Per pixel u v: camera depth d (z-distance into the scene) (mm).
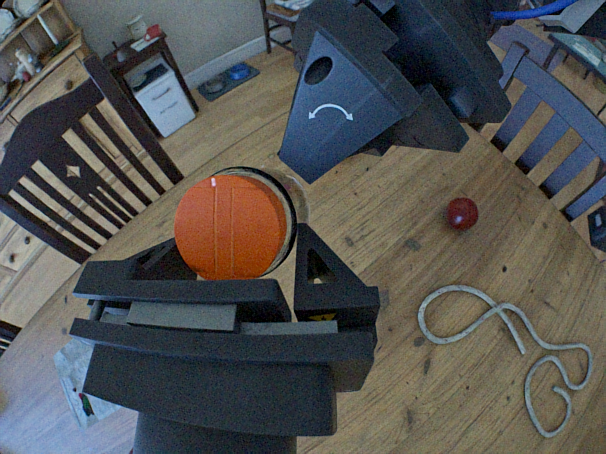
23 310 1247
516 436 319
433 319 436
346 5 59
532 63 417
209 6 1473
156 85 1372
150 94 1389
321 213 536
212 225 98
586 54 957
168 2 1258
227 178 96
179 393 57
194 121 1765
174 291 75
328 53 68
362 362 60
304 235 119
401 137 117
